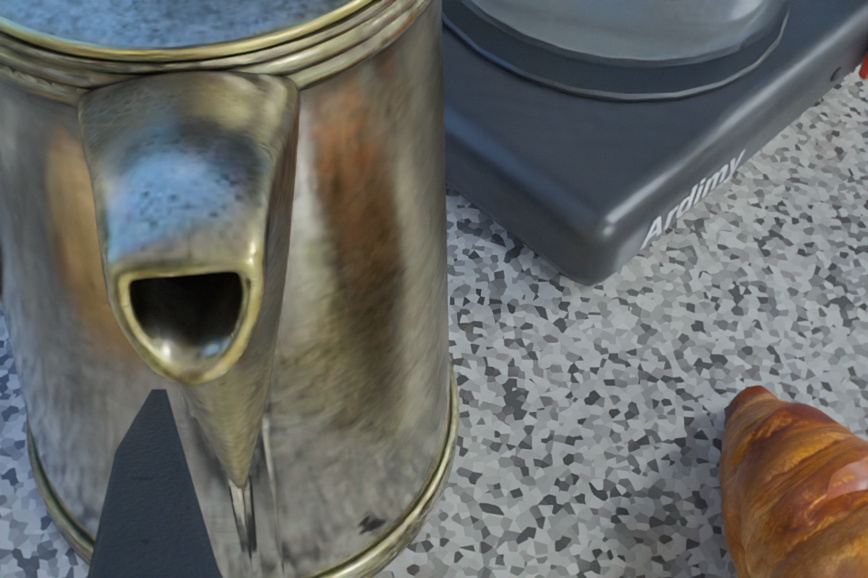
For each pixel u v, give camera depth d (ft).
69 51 0.545
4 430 1.057
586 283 1.155
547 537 1.027
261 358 0.666
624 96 1.184
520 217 1.154
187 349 0.469
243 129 0.503
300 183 0.638
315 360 0.751
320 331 0.734
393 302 0.773
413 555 1.010
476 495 1.047
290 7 0.566
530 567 1.009
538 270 1.203
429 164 0.737
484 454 1.073
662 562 1.018
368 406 0.824
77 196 0.628
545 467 1.068
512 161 1.142
